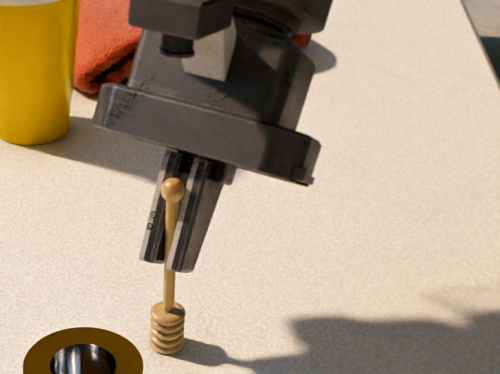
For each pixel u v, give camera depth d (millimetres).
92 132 740
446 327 552
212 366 530
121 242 624
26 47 660
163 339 533
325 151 712
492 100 776
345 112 761
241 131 448
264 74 443
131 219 645
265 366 529
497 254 608
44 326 559
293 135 445
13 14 642
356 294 578
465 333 548
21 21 645
